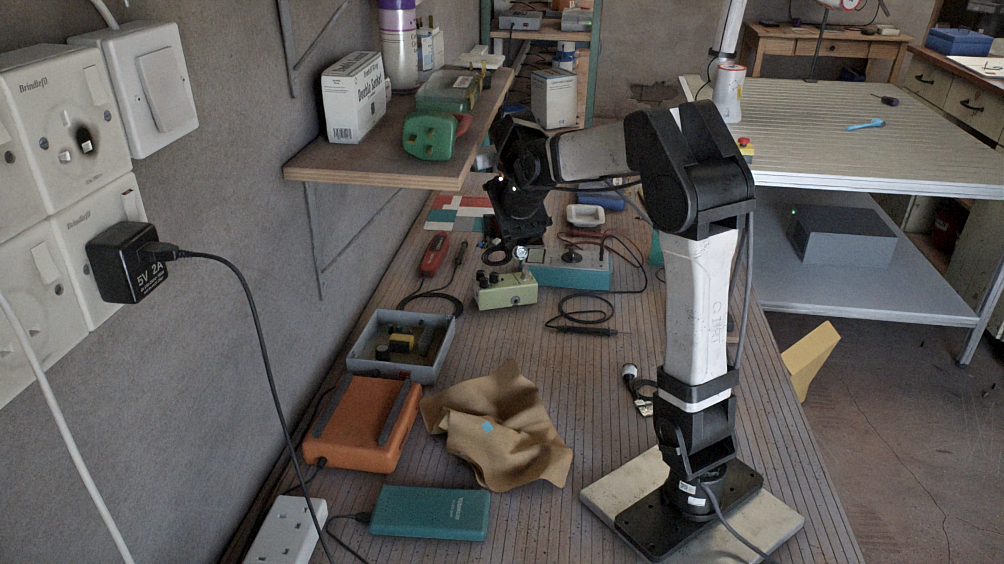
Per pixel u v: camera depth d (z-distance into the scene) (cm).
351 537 77.6
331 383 101.6
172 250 45.9
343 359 106.9
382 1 106.1
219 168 68.7
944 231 324.8
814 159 244.0
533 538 77.9
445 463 87.9
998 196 228.0
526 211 96.9
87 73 43.9
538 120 251.9
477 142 92.9
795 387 221.7
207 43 64.8
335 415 89.5
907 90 351.2
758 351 111.5
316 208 93.7
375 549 76.1
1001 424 234.0
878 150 254.5
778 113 296.7
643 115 64.7
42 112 40.6
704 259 66.1
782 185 234.7
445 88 101.3
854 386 250.2
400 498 80.6
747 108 302.9
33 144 40.1
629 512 78.2
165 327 61.5
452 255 138.7
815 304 256.2
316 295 97.2
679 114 69.4
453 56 184.6
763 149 252.7
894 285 270.5
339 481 84.8
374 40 115.4
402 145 84.5
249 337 78.0
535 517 80.6
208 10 64.7
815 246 280.6
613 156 73.4
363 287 119.3
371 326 111.1
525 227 101.5
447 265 134.9
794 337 277.5
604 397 100.3
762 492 82.8
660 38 515.3
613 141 72.8
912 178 229.1
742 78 275.4
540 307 121.9
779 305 258.0
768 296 260.6
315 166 82.5
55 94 41.5
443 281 129.2
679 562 73.7
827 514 82.1
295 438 91.2
